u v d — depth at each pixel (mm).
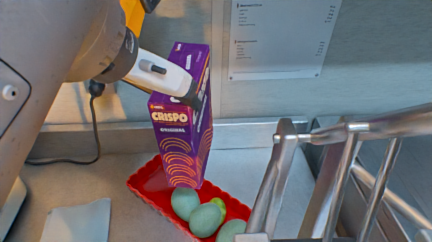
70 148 796
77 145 791
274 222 374
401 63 736
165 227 669
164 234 658
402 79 766
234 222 610
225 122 785
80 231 657
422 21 672
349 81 758
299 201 721
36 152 796
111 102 751
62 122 781
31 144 139
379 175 225
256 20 638
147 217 686
